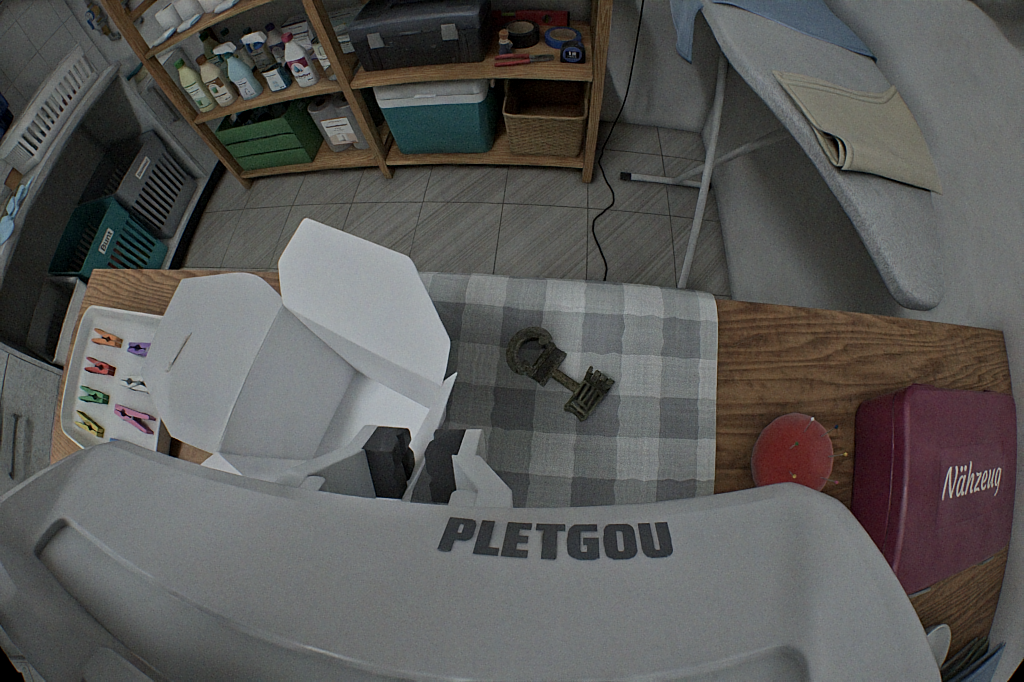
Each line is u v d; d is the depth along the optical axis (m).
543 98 1.425
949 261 0.342
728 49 0.412
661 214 1.352
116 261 1.091
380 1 0.936
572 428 0.247
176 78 1.101
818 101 0.352
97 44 0.837
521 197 1.406
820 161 0.337
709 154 0.857
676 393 0.250
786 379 0.247
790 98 0.359
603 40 0.853
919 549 0.134
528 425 0.249
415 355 0.172
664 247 1.302
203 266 1.415
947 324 0.246
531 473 0.238
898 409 0.179
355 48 0.958
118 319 0.294
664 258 1.287
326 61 0.977
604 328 0.267
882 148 0.321
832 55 0.408
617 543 0.058
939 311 0.366
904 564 0.133
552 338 0.269
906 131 0.331
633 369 0.257
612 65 1.266
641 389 0.253
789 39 0.417
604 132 1.511
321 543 0.057
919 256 0.276
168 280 0.315
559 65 0.997
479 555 0.057
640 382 0.254
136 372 0.275
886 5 0.341
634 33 1.118
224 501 0.063
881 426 0.194
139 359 0.280
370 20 0.889
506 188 1.426
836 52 0.414
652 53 1.183
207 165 1.450
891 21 0.347
